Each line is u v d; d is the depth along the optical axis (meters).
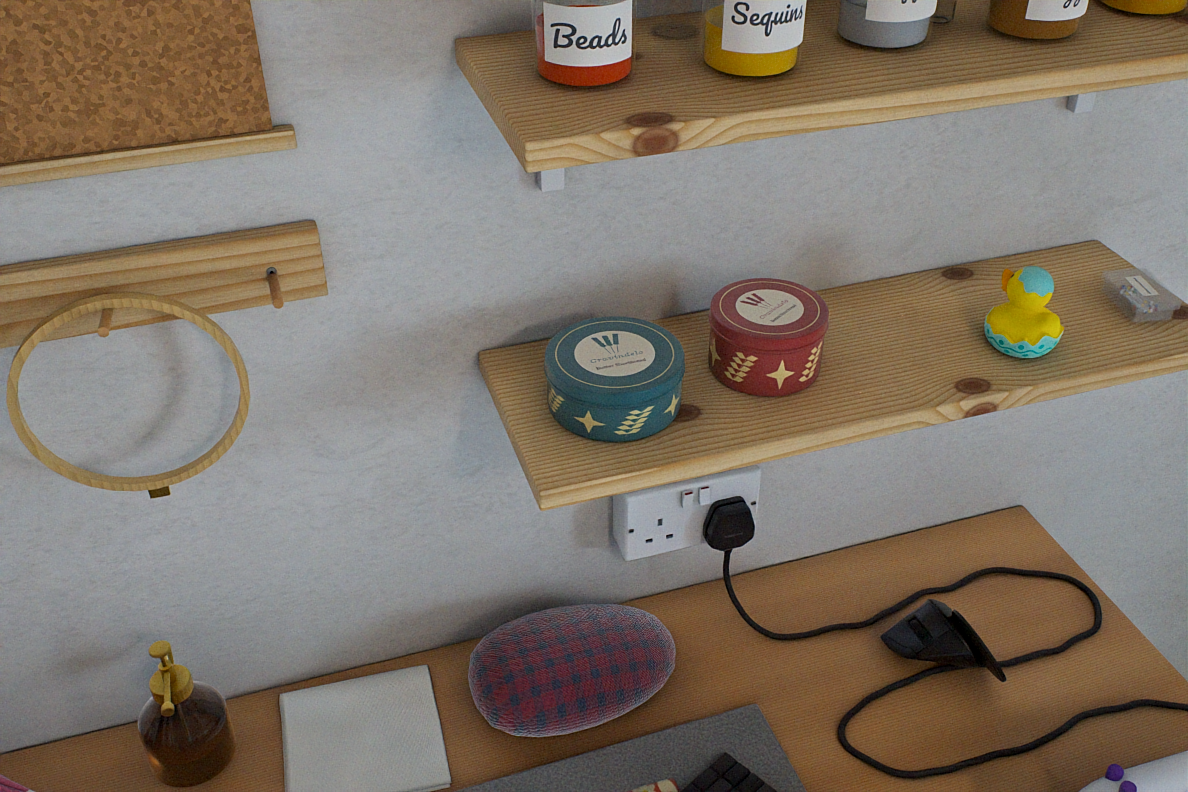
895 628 1.195
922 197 1.088
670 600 1.272
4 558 0.994
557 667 1.097
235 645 1.133
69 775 1.092
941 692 1.169
